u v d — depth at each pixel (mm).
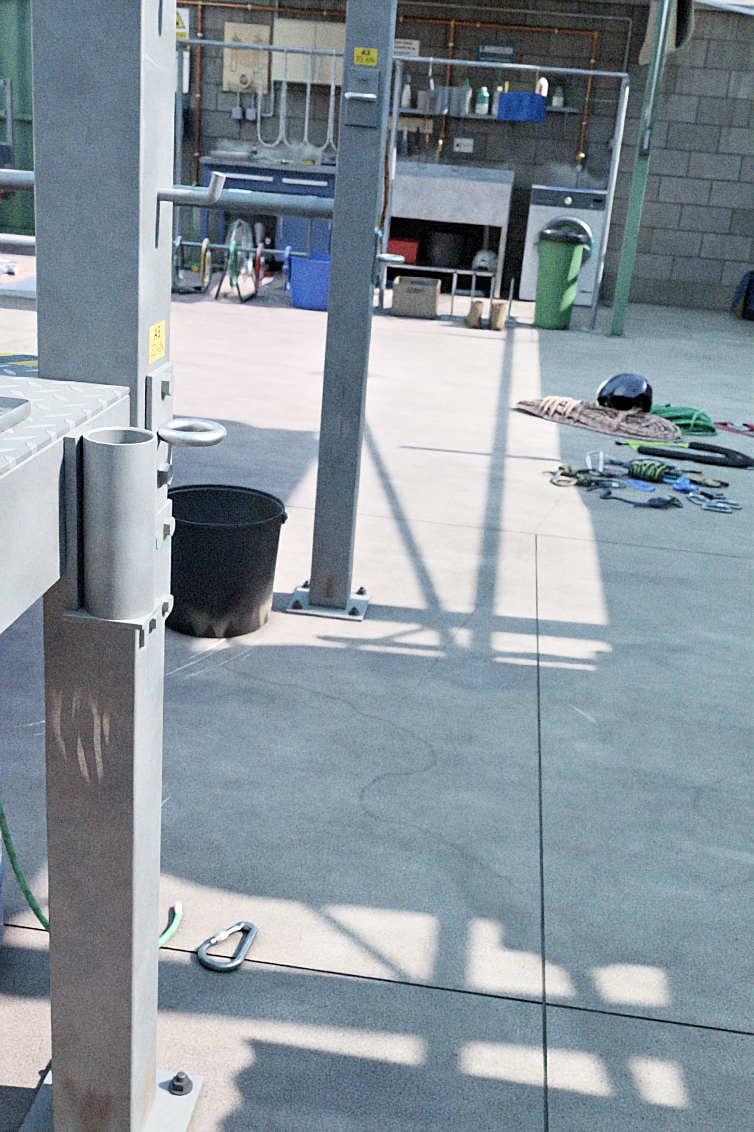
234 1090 1566
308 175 9168
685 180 9446
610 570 3595
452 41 9281
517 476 4508
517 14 9189
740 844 2222
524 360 6866
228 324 7229
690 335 8318
